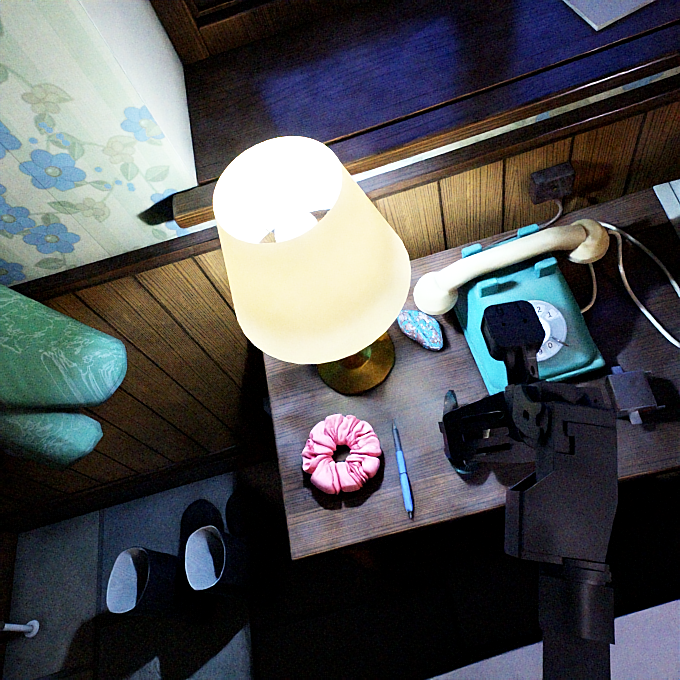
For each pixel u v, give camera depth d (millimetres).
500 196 977
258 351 1234
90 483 1633
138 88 709
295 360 720
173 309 1059
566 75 774
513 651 836
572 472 444
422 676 1403
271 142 662
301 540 850
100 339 968
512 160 914
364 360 929
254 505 1620
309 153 682
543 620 433
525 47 812
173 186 827
